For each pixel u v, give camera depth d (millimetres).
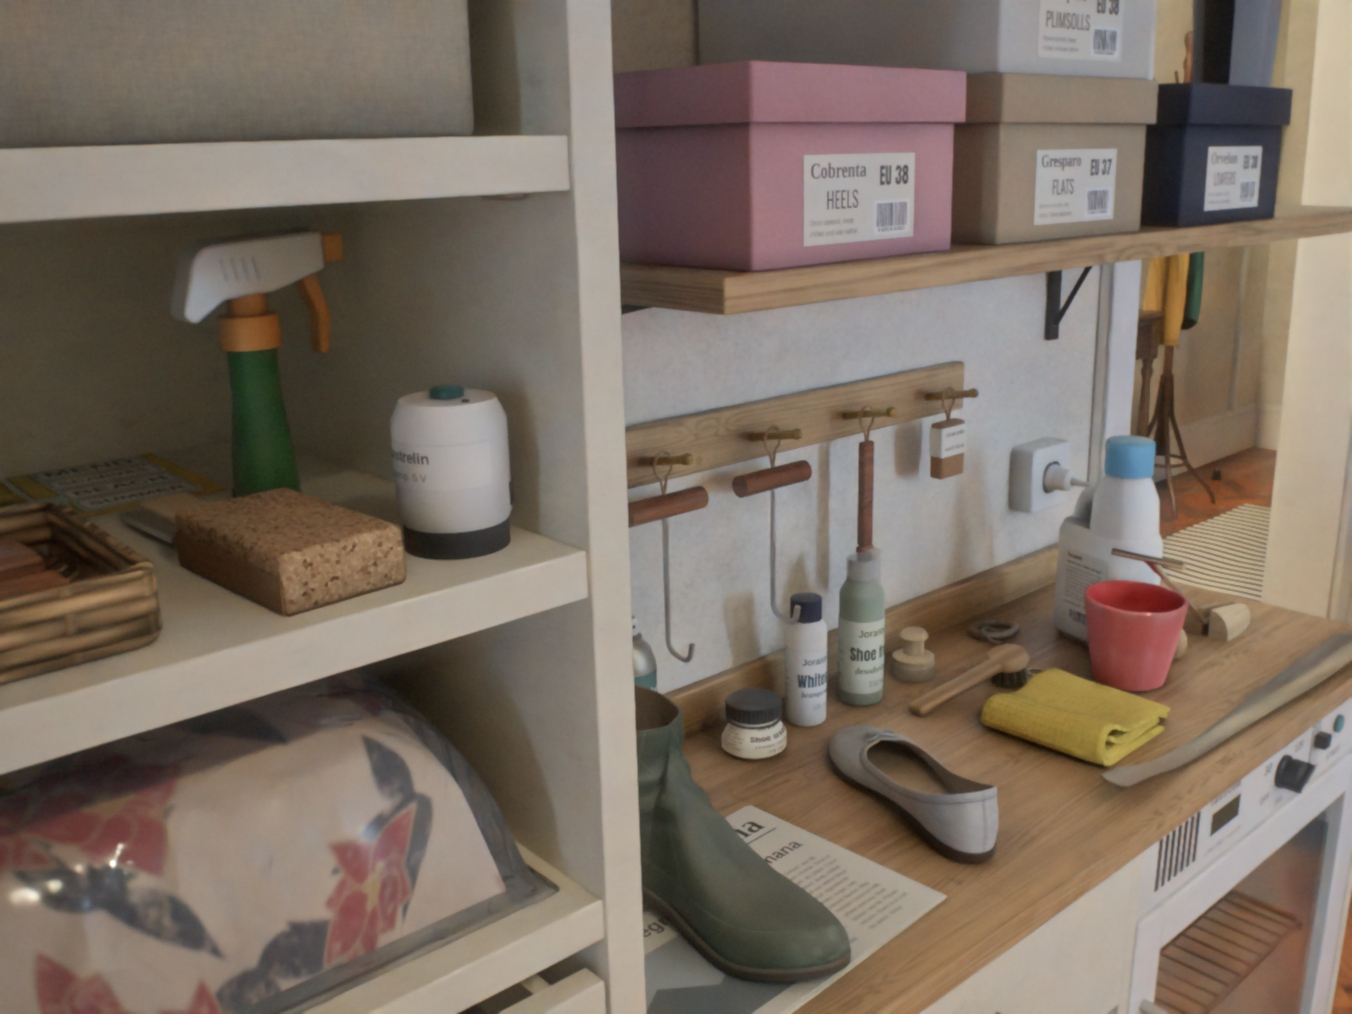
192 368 872
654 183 800
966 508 1544
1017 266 912
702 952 913
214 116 492
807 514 1350
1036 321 1568
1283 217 1202
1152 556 1324
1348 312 2290
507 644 705
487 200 633
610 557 634
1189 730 1252
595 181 584
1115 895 1099
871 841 1069
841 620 1315
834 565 1396
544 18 570
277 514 598
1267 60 1364
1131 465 1384
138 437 856
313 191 498
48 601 481
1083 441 1697
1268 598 2517
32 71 446
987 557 1595
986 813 1017
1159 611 1380
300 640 532
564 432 622
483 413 608
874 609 1299
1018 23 884
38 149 429
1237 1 1239
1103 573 1418
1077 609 1464
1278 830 1346
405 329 722
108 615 498
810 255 783
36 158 429
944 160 856
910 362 1417
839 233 797
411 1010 609
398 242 709
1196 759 1192
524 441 651
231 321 675
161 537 648
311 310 715
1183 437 5290
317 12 512
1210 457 5496
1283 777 1306
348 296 768
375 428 775
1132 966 1165
